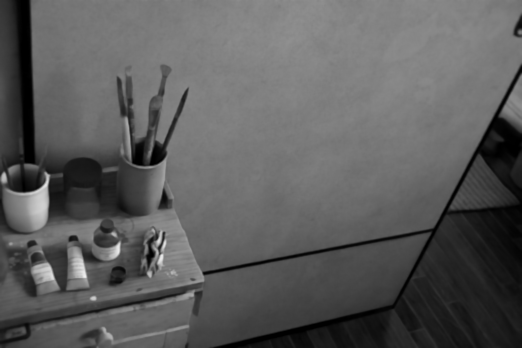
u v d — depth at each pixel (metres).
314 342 2.168
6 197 1.191
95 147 1.334
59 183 1.318
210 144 1.447
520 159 2.924
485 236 2.688
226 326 1.985
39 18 1.104
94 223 1.290
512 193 2.921
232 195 1.589
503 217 2.793
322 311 2.139
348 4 1.324
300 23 1.312
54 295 1.157
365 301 2.201
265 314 2.021
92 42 1.171
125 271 1.215
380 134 1.638
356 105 1.535
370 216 1.869
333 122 1.545
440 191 1.914
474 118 1.736
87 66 1.200
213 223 1.634
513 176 2.976
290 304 2.035
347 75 1.458
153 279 1.221
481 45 1.553
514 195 2.913
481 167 2.997
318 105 1.488
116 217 1.312
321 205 1.748
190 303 1.276
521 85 3.175
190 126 1.390
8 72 1.186
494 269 2.562
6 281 1.159
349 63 1.436
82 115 1.269
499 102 1.729
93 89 1.239
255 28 1.280
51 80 1.192
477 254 2.605
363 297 2.177
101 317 1.201
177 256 1.270
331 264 1.966
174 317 1.288
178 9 1.189
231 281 1.834
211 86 1.338
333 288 2.066
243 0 1.227
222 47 1.282
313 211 1.753
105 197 1.345
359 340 2.206
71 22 1.130
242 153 1.503
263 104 1.424
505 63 1.630
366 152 1.666
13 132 1.276
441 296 2.412
